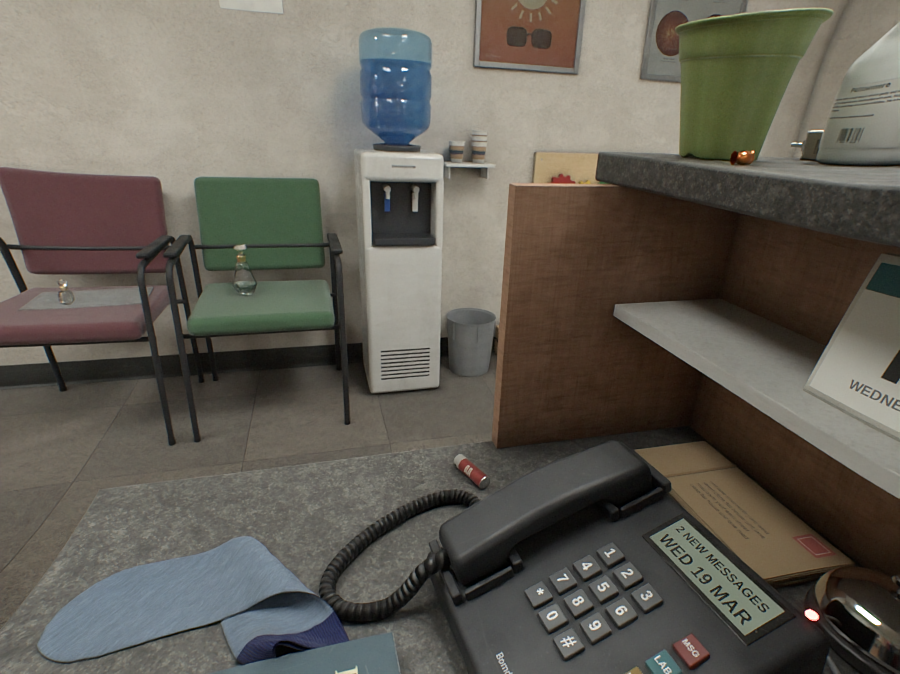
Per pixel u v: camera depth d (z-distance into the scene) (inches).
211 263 83.58
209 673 14.51
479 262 101.62
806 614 13.22
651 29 93.31
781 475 22.28
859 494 19.12
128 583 17.01
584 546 16.42
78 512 61.91
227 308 73.63
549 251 21.78
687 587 14.52
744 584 14.17
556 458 24.42
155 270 81.70
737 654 12.82
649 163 19.32
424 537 19.48
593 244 22.20
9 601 52.00
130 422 79.75
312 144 86.32
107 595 16.62
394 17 82.67
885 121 17.98
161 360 92.62
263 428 79.73
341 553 17.95
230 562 17.57
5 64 74.18
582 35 91.13
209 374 95.31
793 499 21.77
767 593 13.85
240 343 95.32
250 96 81.51
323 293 81.75
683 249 23.49
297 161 86.67
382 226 83.59
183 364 71.34
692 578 14.66
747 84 18.13
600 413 25.78
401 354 88.13
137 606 16.25
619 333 24.29
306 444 76.27
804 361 18.42
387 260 81.52
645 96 98.14
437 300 86.22
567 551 16.40
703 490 21.90
